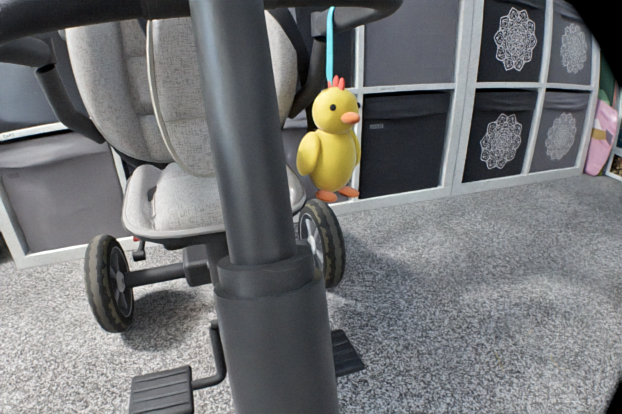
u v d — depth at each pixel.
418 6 0.868
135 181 0.416
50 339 0.664
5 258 1.005
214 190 0.365
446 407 0.471
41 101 0.772
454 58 0.973
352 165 0.437
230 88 0.098
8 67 0.717
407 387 0.512
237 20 0.095
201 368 0.580
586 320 0.579
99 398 0.531
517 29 0.957
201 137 0.346
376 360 0.566
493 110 1.058
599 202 1.043
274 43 0.459
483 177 1.186
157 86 0.318
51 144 0.819
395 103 0.976
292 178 0.382
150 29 0.295
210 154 0.355
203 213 0.324
